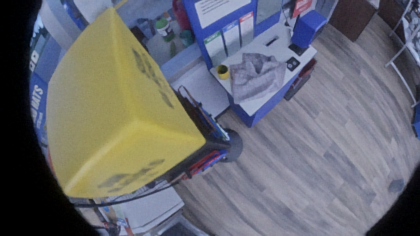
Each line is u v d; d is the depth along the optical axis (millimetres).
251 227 973
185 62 702
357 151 1222
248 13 651
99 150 53
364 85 1620
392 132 1179
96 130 59
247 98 659
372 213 570
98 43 96
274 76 679
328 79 1722
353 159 1186
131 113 65
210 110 1283
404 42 1940
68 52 105
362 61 1813
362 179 1010
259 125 1534
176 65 697
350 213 783
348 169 1141
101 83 74
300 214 985
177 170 288
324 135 1399
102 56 87
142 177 127
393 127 1210
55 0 112
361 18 1589
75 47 105
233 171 1319
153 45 960
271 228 940
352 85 1645
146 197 753
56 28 149
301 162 1295
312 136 1415
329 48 1961
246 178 1274
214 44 640
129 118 63
